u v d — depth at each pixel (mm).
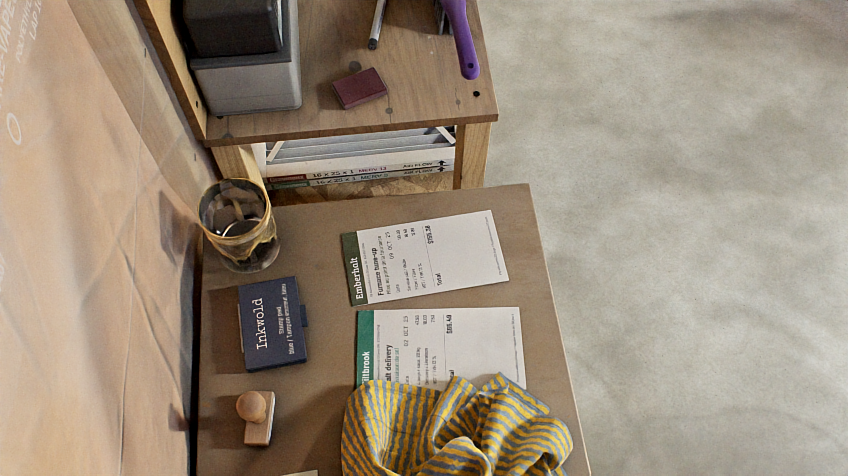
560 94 2125
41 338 528
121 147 788
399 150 1374
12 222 546
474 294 913
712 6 2278
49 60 626
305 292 915
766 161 2018
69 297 568
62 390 535
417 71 1074
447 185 1398
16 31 554
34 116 599
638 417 1700
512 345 881
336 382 863
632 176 1998
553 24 2247
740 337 1788
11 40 545
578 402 1716
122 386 671
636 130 2067
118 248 725
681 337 1788
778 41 2213
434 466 758
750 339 1786
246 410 779
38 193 583
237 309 905
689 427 1689
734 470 1646
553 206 1956
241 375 867
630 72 2161
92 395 606
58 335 538
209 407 850
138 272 780
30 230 561
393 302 908
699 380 1740
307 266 931
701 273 1866
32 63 612
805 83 2140
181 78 917
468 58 989
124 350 680
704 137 2055
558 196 1970
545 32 2233
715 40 2215
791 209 1950
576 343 1782
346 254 937
